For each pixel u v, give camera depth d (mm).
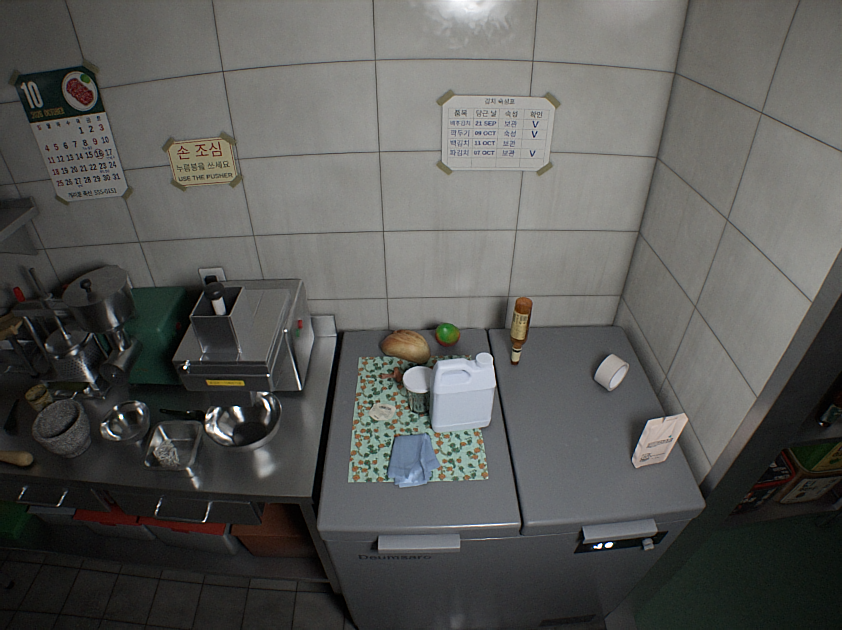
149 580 1737
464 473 1125
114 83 1133
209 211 1391
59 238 1423
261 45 1104
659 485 1071
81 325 1149
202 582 1753
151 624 1593
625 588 1339
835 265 676
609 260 1520
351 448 1186
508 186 1362
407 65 1151
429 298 1606
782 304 813
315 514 1307
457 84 1182
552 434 1211
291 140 1267
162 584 1729
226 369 1147
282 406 1428
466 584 1239
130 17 1032
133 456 1261
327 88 1182
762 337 875
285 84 1171
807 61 698
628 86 1174
